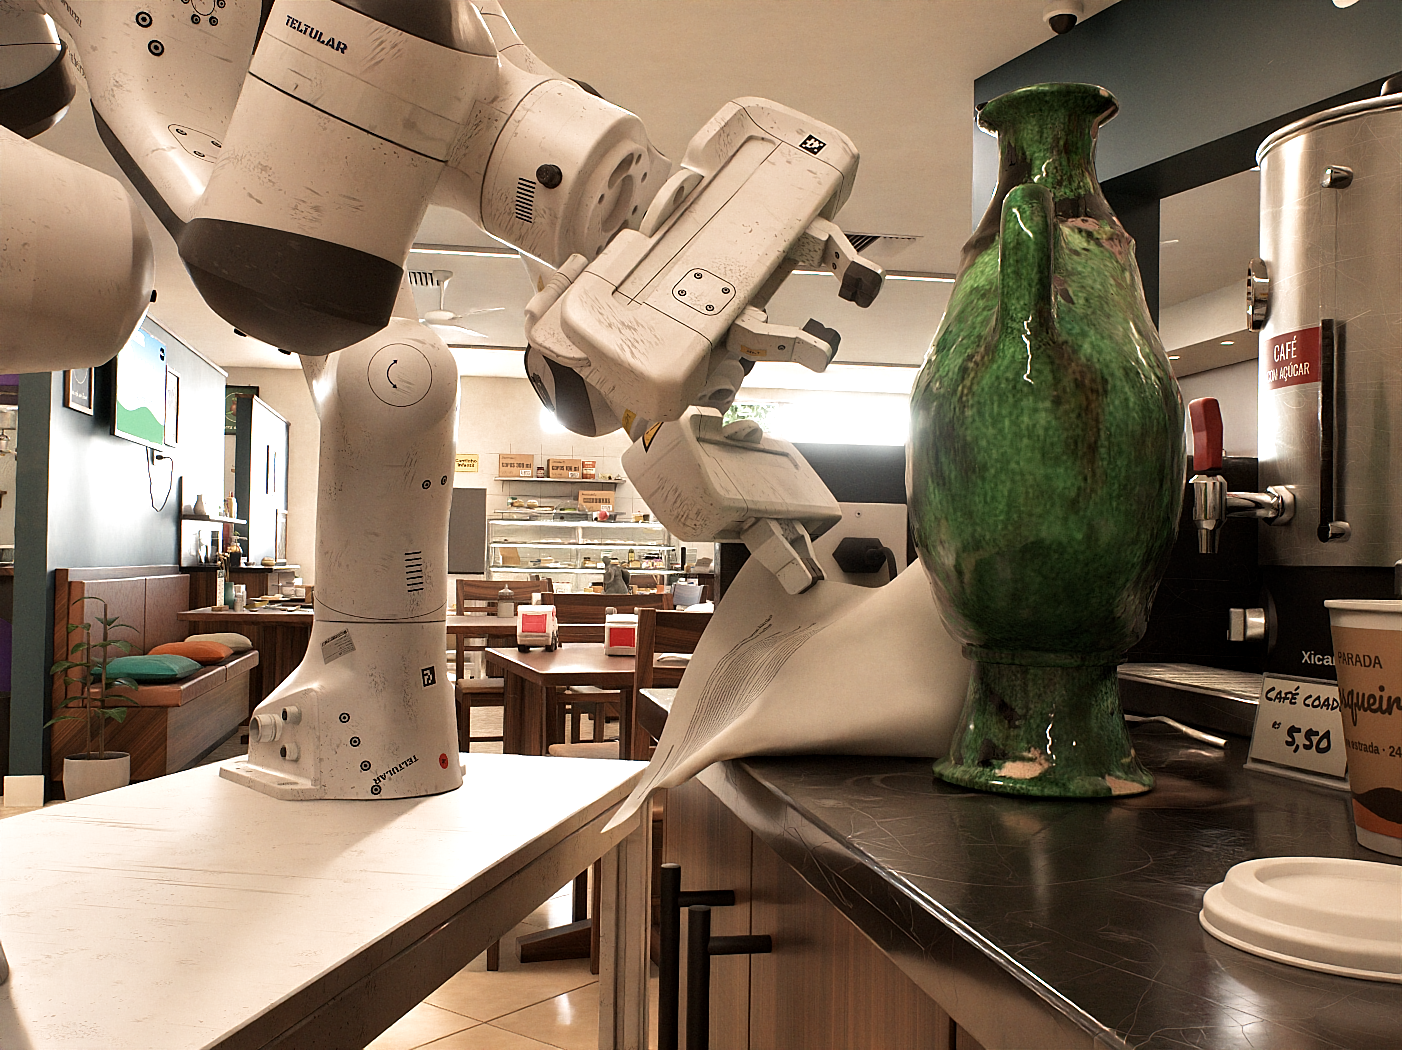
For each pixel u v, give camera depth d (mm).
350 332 615
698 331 608
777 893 668
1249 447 8919
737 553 1034
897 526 1049
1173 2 3792
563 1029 2773
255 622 5634
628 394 612
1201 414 952
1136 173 3958
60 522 5279
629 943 1217
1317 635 942
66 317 595
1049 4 4023
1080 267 567
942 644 680
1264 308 1003
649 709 986
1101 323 543
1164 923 380
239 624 5624
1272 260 992
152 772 5266
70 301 592
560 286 633
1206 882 431
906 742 671
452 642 12458
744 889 743
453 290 8509
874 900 451
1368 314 914
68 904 718
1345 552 921
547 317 622
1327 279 937
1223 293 8039
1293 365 962
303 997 590
